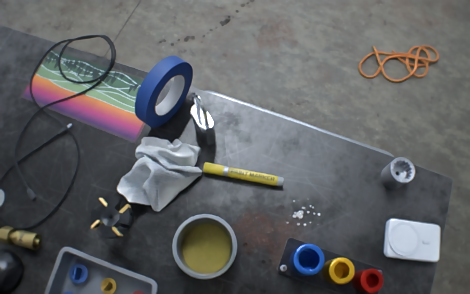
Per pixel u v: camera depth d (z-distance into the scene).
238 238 0.585
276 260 0.572
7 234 0.548
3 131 0.646
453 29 1.886
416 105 1.698
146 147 0.580
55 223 0.585
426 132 1.646
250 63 1.764
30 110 0.663
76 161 0.627
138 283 0.550
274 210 0.603
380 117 1.670
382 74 1.758
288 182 0.621
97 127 0.651
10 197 0.598
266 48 1.798
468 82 1.757
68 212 0.593
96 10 1.882
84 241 0.576
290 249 0.572
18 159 0.625
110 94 0.676
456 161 1.594
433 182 0.624
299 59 1.778
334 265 0.517
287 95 1.702
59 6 1.897
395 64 1.782
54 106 0.665
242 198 0.609
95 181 0.614
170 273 0.561
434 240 0.570
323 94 1.708
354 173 0.628
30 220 0.585
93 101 0.670
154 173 0.560
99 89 0.680
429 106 1.698
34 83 0.684
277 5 1.904
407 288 0.555
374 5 1.925
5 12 1.888
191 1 1.906
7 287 0.526
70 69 0.696
